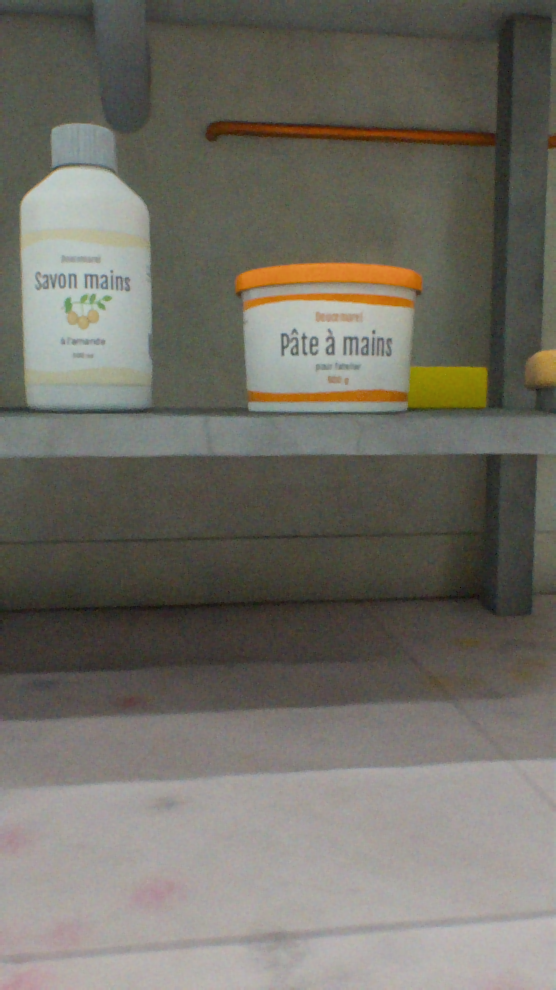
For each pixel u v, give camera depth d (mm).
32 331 439
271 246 897
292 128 851
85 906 374
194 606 921
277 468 924
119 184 442
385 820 451
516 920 364
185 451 371
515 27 817
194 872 401
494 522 882
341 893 384
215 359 902
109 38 584
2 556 888
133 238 440
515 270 843
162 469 907
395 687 661
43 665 715
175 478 910
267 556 926
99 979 327
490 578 895
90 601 905
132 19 574
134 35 585
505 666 713
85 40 850
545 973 331
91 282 428
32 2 794
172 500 912
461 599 955
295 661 727
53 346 432
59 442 364
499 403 864
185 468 910
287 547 928
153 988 322
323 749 543
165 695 642
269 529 930
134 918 365
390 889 387
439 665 716
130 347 443
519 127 828
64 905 375
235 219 889
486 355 941
